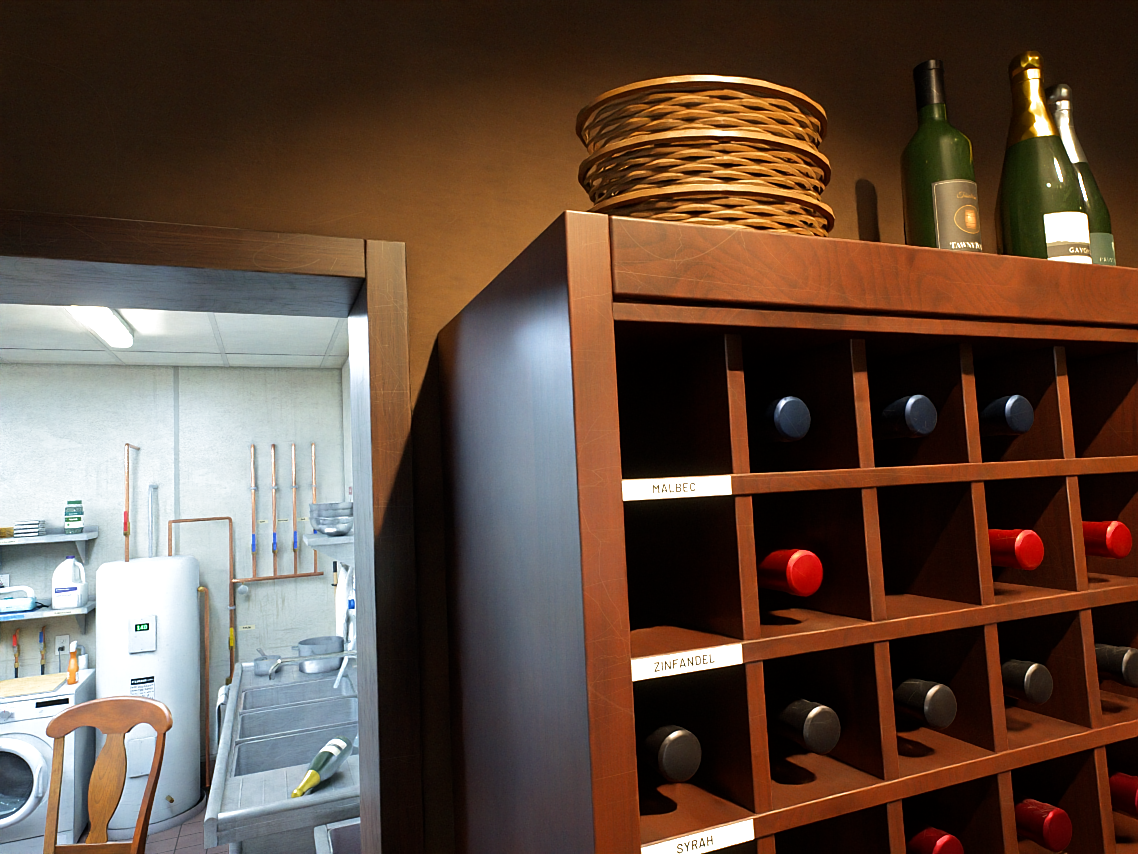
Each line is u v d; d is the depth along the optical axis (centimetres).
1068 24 117.6
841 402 54.1
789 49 95.5
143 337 402.8
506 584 54.0
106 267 64.5
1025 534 58.2
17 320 354.3
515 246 78.7
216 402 498.6
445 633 72.4
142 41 66.8
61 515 460.3
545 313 45.6
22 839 390.1
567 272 42.3
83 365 471.5
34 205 62.6
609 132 62.8
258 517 502.3
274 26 71.3
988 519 67.1
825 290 49.3
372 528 69.9
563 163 81.7
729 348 49.1
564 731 43.8
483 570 59.8
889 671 51.9
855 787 50.1
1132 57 123.2
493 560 57.1
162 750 296.0
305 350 459.6
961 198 79.8
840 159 97.2
